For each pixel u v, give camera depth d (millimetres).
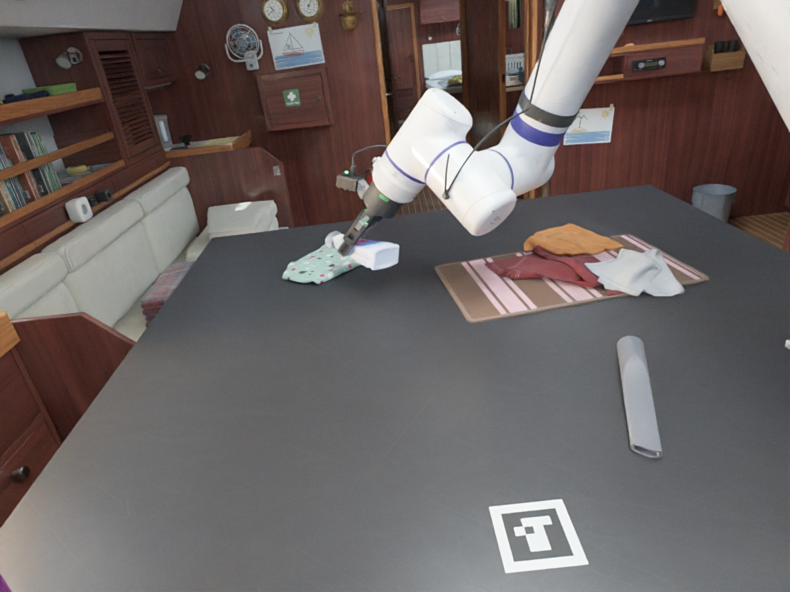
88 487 679
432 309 1012
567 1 791
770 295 924
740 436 638
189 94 3222
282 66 3163
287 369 878
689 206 1364
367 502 608
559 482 604
